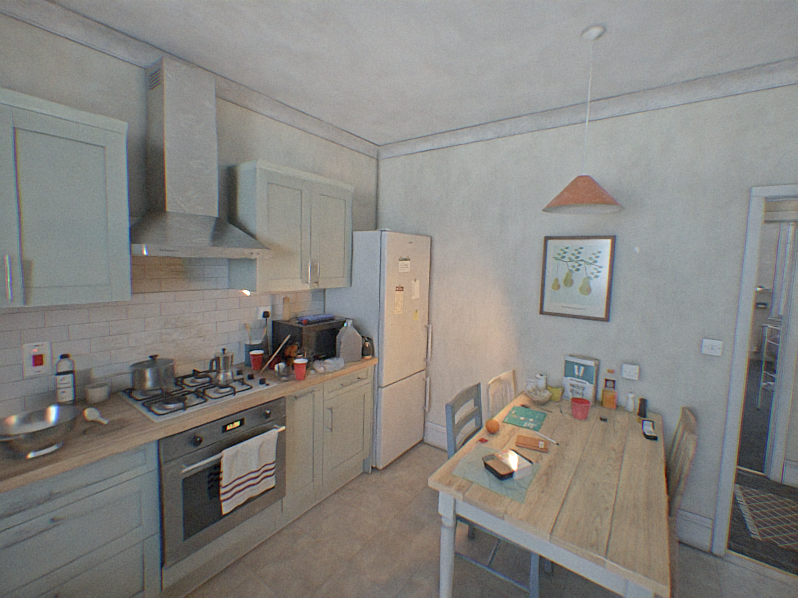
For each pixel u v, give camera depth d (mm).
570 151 2356
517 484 1403
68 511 1252
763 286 6318
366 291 2635
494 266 2705
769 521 2278
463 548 1991
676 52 1671
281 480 1944
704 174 1965
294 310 2662
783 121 1778
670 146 2046
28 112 1270
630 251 2186
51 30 1519
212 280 2151
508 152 2599
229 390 1842
